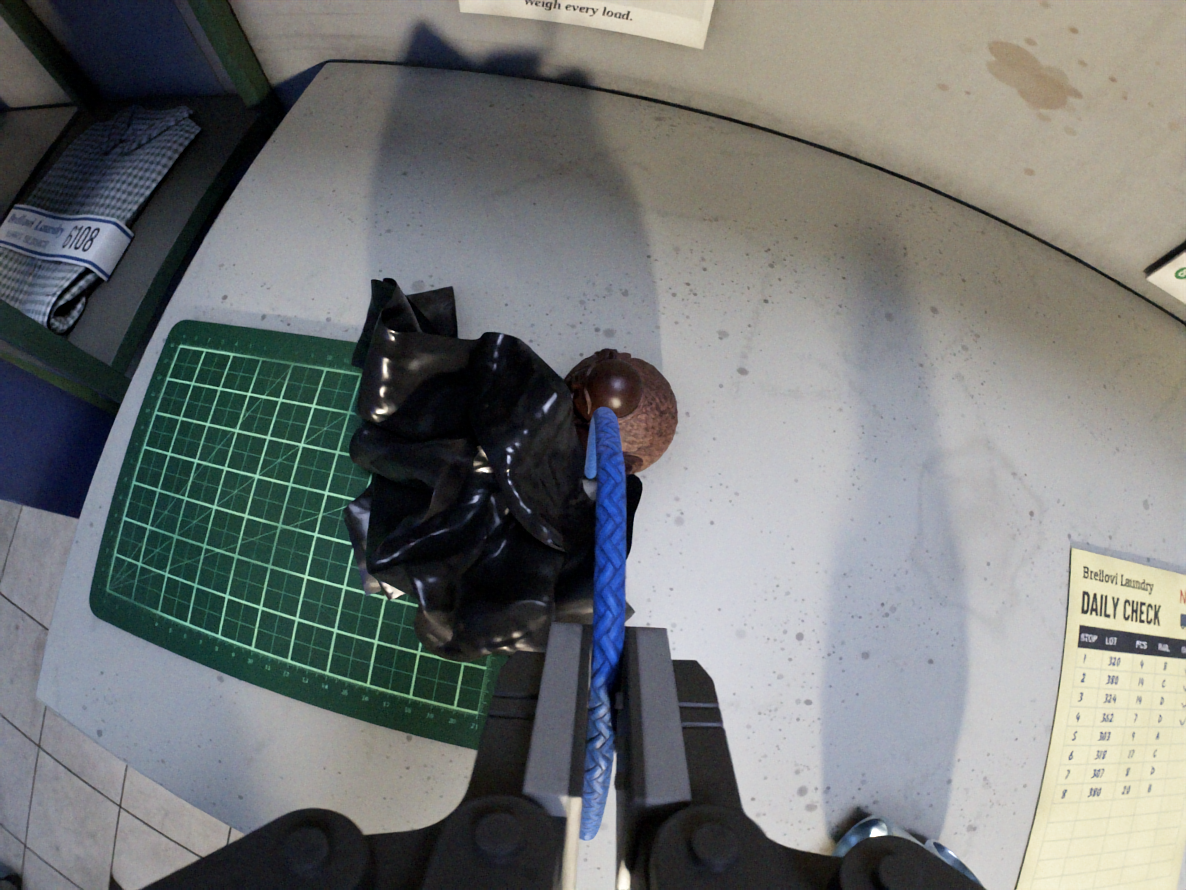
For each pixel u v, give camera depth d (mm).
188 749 261
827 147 399
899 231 374
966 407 334
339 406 321
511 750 64
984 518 312
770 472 318
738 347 341
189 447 311
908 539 308
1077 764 260
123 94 487
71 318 388
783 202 376
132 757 255
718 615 295
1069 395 340
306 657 279
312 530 300
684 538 307
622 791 65
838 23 291
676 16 317
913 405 333
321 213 367
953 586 300
